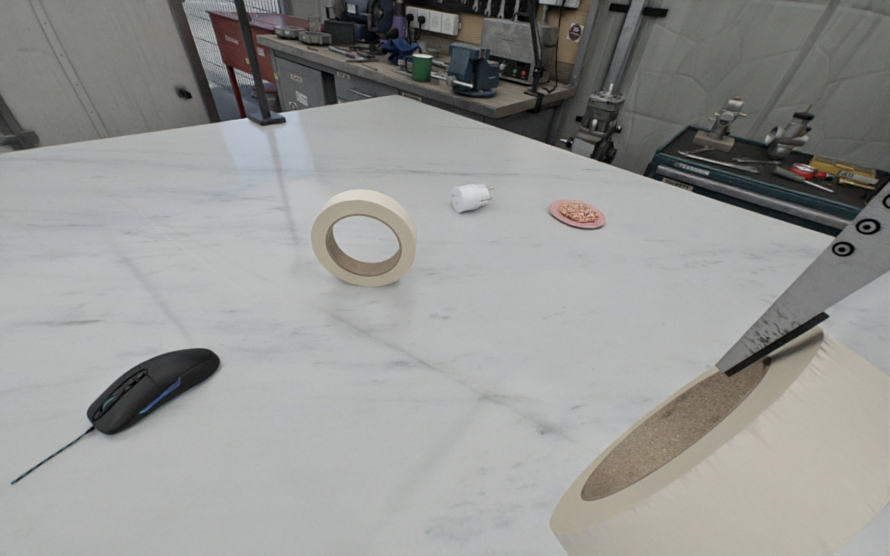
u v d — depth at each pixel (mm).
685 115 1506
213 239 463
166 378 283
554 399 327
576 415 316
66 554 215
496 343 372
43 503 233
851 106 1225
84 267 402
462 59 1197
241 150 687
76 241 435
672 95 1499
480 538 239
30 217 462
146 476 250
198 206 520
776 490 76
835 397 82
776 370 99
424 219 551
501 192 651
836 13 1153
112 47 2195
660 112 1553
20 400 283
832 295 87
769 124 1360
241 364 324
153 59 2354
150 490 243
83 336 332
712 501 79
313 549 226
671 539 83
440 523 243
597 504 109
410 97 1482
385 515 244
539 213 602
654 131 1597
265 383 312
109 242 439
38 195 502
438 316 395
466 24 1840
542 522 249
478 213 582
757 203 1033
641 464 159
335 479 258
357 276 411
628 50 1502
